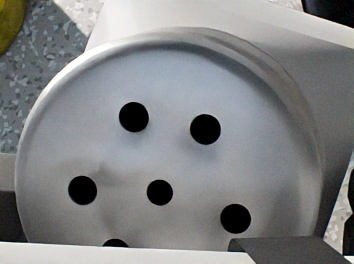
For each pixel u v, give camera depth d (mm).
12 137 453
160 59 119
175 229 122
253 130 118
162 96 120
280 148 118
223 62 118
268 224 119
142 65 120
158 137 120
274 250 96
